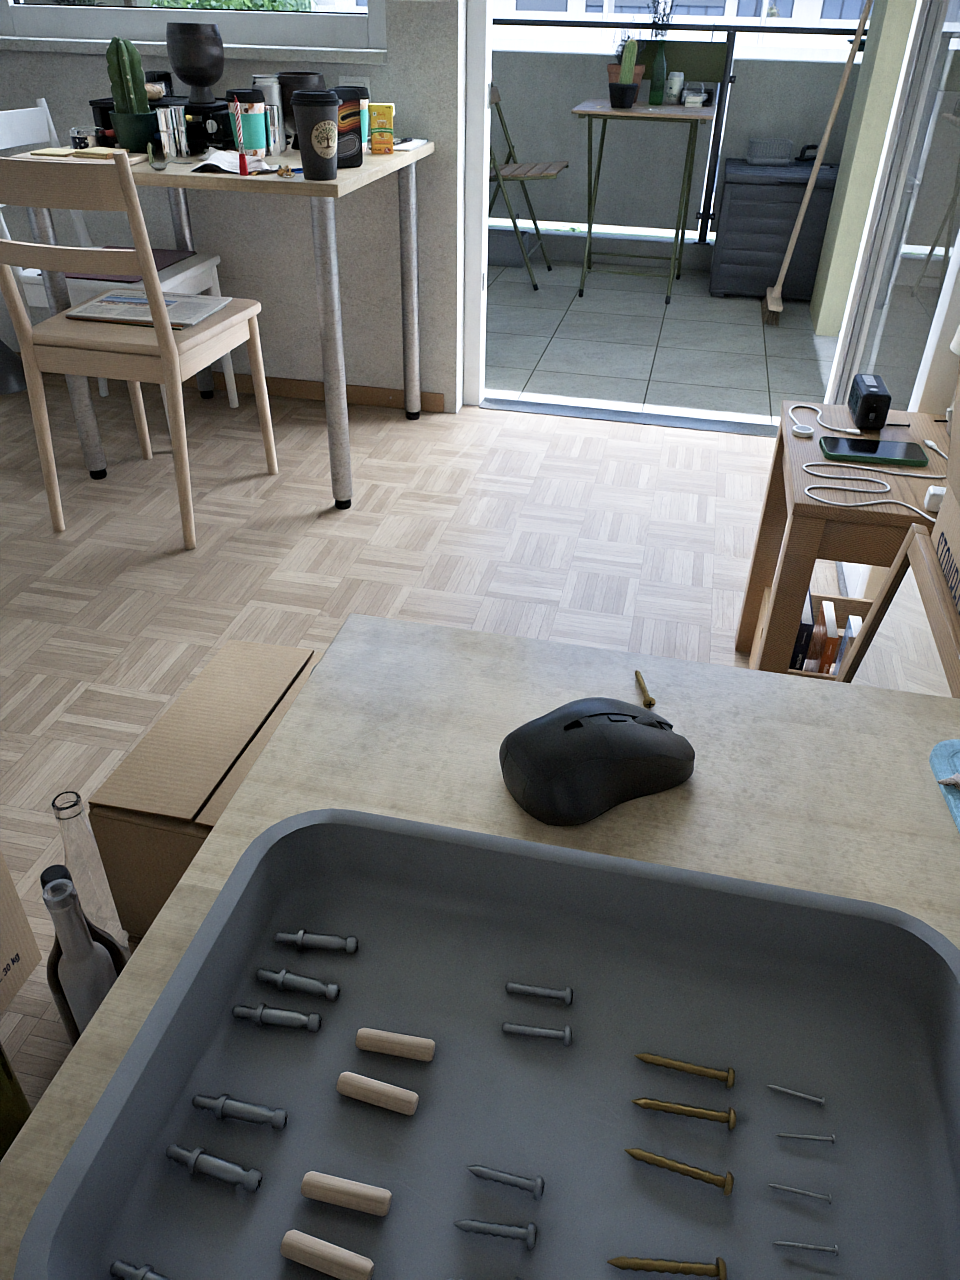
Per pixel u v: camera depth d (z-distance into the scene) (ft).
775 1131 1.117
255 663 3.667
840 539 4.331
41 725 5.370
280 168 6.597
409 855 1.373
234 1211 1.031
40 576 6.735
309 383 9.704
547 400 9.943
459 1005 1.248
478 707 1.792
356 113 6.625
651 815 1.563
